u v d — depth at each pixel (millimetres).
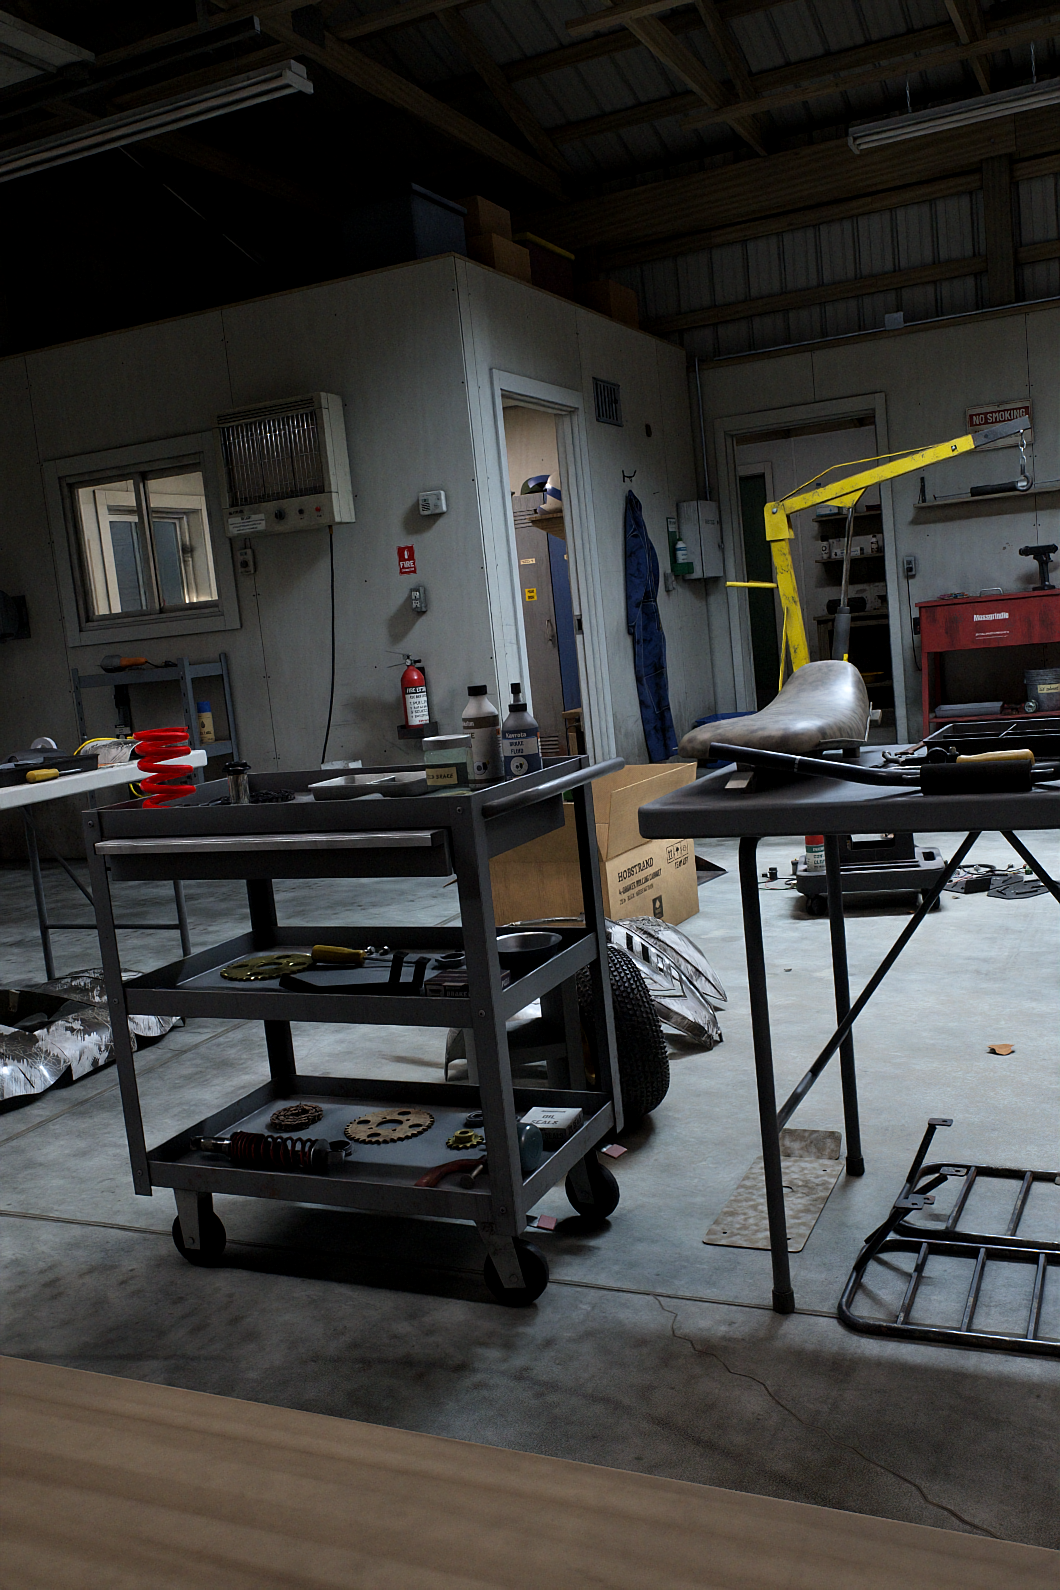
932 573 8262
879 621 11164
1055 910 4120
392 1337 2014
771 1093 1930
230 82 5717
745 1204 2330
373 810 1975
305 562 6440
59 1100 3277
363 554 6303
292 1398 1879
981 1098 2701
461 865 1925
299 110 8501
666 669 7701
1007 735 2087
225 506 6315
